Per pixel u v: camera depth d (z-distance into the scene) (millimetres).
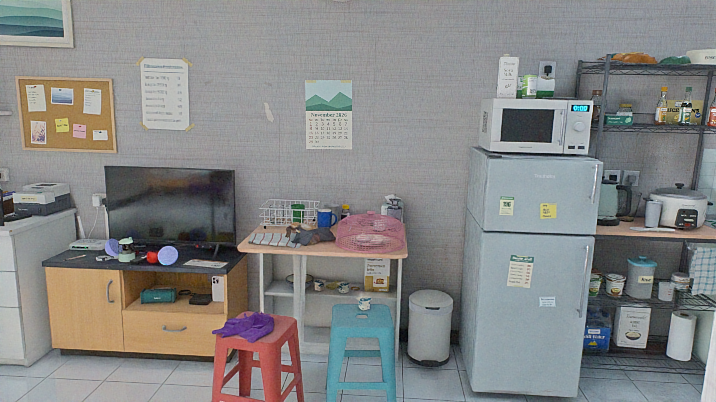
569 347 2457
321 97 2899
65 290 2754
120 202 2904
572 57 2773
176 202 2883
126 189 2887
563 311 2425
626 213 2625
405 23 2796
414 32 2802
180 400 2474
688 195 2567
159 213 2901
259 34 2857
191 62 2910
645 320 2804
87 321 2780
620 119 2467
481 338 2477
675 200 2574
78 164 3066
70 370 2720
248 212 3053
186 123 2971
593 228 2343
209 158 3007
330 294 2877
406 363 2871
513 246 2382
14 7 2906
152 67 2923
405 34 2807
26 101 3003
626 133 2829
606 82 2397
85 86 2964
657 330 3026
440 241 3011
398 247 2453
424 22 2789
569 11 2732
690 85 2762
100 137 3011
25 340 2706
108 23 2899
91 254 2863
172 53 2907
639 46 2742
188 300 2901
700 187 2857
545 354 2471
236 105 2939
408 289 3078
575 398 2574
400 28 2802
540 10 2740
